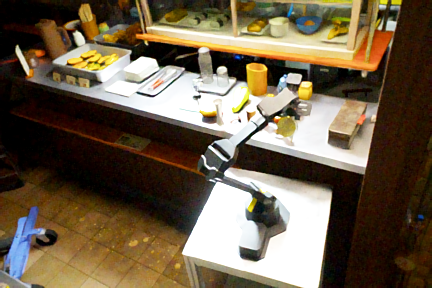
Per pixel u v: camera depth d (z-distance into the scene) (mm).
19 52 2165
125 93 1919
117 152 2430
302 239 1312
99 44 2508
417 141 1090
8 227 2610
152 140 2134
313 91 2113
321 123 1550
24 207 2750
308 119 1582
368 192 1293
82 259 2322
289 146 1454
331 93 2068
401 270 1675
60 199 2769
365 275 1565
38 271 2294
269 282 1235
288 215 1390
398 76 1007
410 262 1587
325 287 2003
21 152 3297
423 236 1585
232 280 1924
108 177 2714
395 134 1111
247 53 1778
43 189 2878
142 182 2506
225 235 1360
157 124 2026
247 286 1779
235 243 1328
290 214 1404
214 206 1477
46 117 2463
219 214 1441
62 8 3334
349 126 1399
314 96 1720
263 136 1523
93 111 2279
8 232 2575
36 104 2595
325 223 1356
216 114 1648
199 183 2162
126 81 2051
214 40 1864
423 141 1081
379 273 1514
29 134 3512
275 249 1291
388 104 1067
